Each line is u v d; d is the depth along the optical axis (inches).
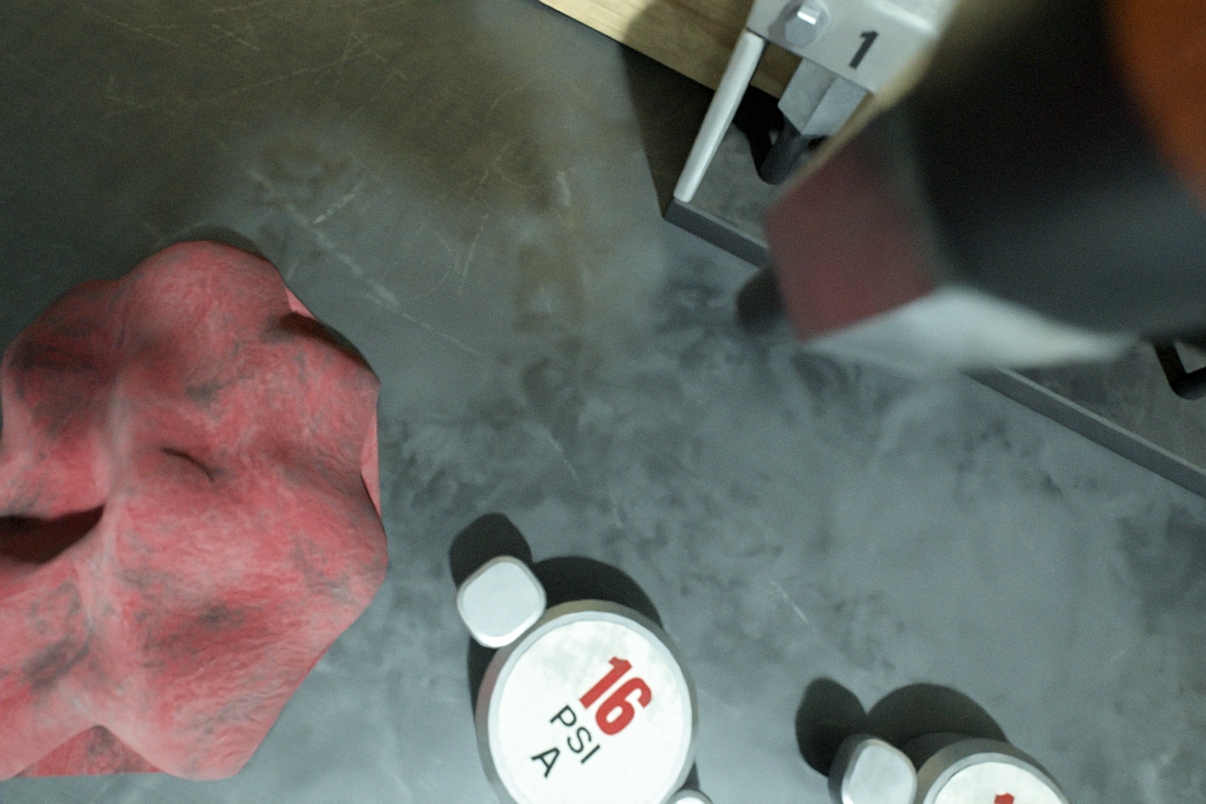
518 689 6.13
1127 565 8.52
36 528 5.70
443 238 8.32
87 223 7.60
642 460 7.84
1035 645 7.95
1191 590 8.56
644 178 9.14
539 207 8.70
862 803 6.37
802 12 5.67
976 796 6.52
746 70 6.53
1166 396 8.90
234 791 6.14
